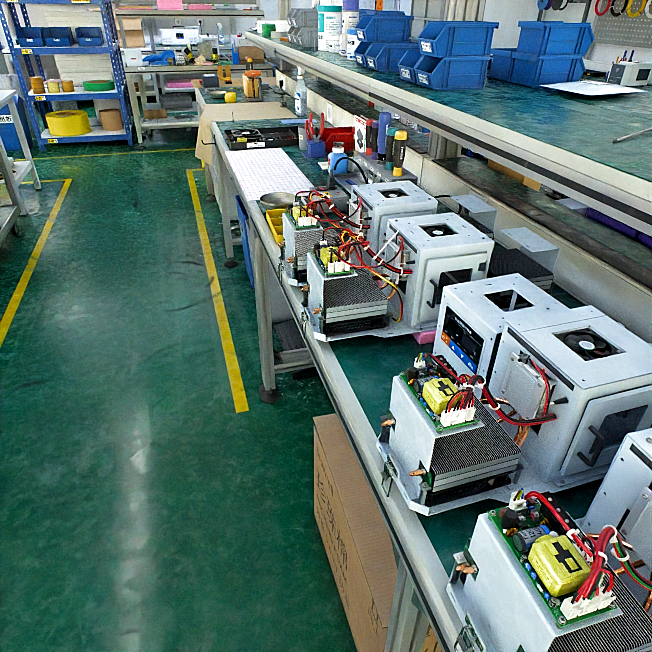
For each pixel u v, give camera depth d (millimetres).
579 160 736
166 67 4792
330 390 861
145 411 1892
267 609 1285
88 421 1845
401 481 613
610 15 4290
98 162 4700
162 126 5174
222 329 2363
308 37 2253
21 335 2305
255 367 2124
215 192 3666
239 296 2626
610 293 970
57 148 5111
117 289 2675
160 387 2009
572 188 754
